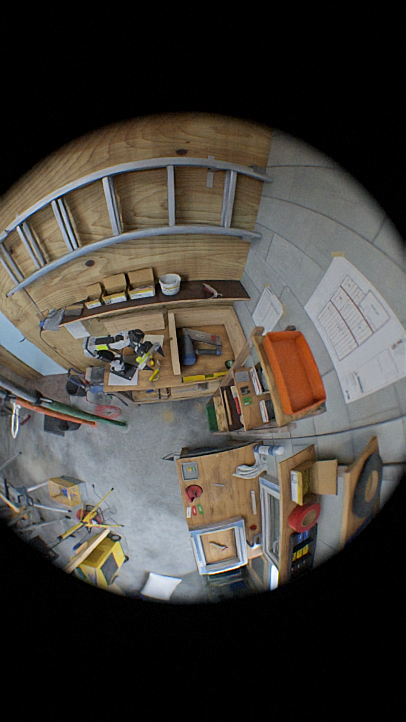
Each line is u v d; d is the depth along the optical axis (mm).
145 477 1401
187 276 952
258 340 553
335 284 282
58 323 808
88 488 1194
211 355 1227
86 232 497
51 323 801
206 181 365
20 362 1363
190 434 1695
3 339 884
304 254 373
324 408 383
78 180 184
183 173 318
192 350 1149
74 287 800
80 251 498
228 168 238
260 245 641
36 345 1184
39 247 393
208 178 345
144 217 530
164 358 1210
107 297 825
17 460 1030
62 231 360
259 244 646
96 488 1220
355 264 172
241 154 191
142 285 900
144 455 1546
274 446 642
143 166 213
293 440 571
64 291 792
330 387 373
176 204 488
